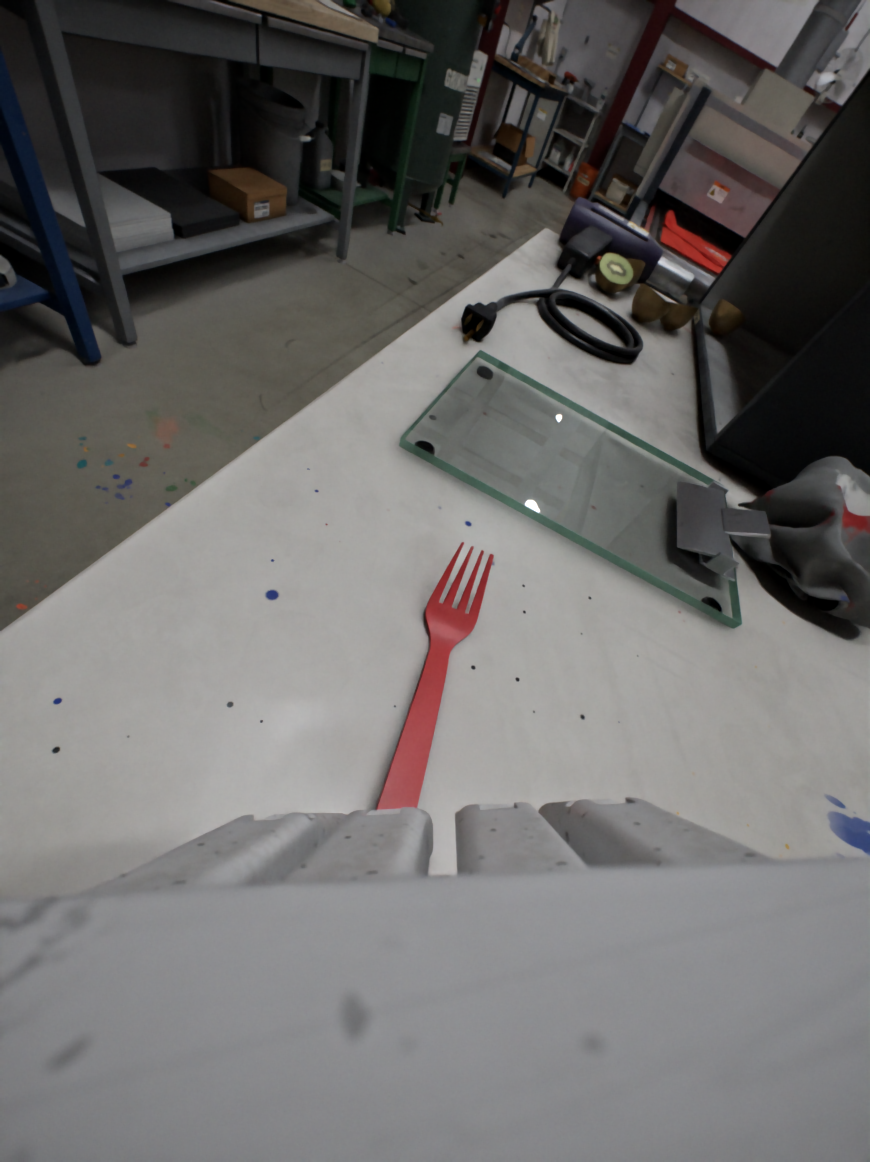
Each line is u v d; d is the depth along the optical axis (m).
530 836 0.055
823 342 0.359
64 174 1.513
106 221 1.267
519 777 0.193
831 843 0.229
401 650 0.209
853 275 0.699
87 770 0.145
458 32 2.472
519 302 0.540
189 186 1.877
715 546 0.319
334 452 0.273
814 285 0.723
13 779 0.138
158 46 1.188
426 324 0.419
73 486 1.168
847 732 0.284
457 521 0.275
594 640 0.255
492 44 4.002
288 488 0.243
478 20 2.504
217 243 1.766
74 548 1.075
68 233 1.417
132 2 1.094
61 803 0.138
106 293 1.402
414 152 2.833
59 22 0.994
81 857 0.133
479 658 0.221
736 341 0.717
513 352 0.449
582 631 0.256
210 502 0.221
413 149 2.820
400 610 0.222
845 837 0.234
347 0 1.912
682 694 0.254
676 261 1.672
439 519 0.270
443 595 0.237
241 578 0.203
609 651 0.254
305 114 2.614
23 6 0.951
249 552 0.212
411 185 2.991
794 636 0.326
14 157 1.020
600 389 0.470
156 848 0.139
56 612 0.169
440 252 3.178
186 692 0.168
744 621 0.316
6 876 0.125
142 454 1.300
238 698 0.173
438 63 2.538
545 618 0.252
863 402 0.377
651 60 5.681
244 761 0.161
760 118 1.962
